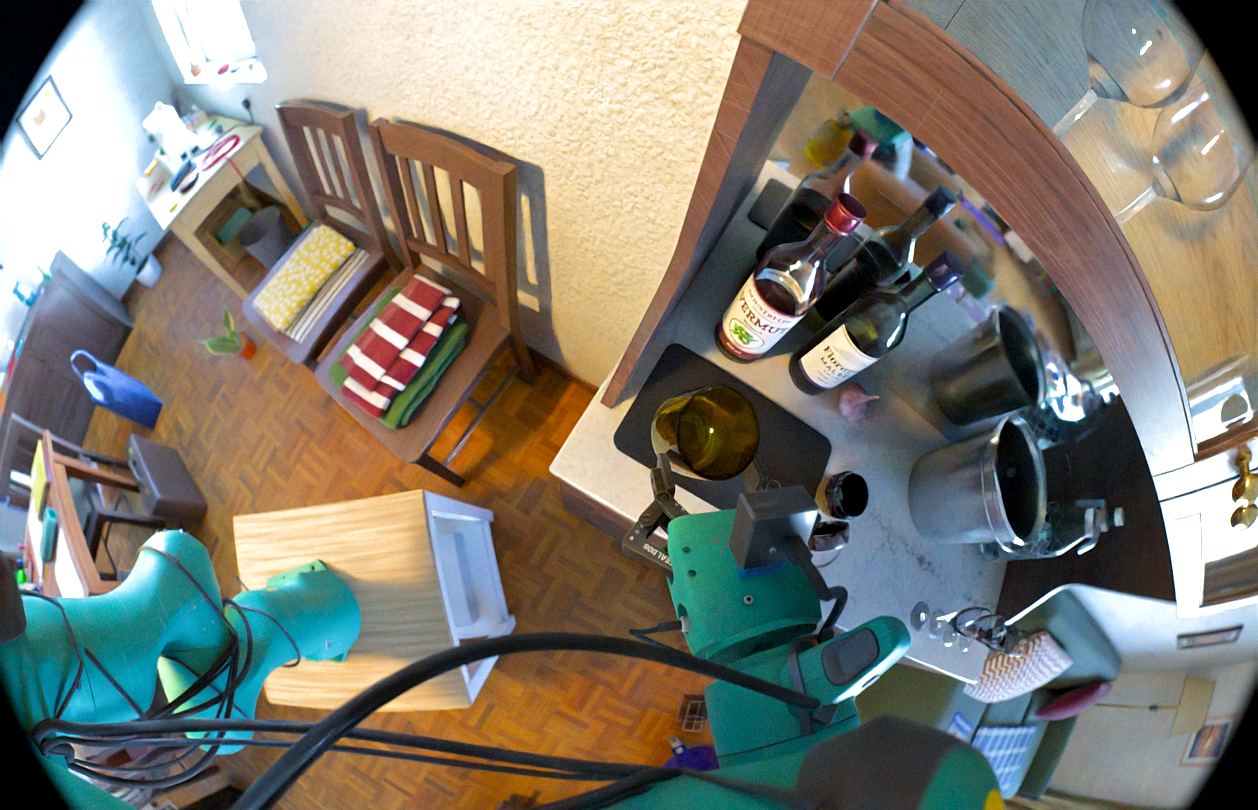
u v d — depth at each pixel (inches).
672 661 6.22
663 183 20.52
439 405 34.81
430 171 25.32
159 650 4.88
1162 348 2.63
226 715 6.15
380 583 21.44
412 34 15.37
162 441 39.86
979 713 33.50
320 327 34.76
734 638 7.94
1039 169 3.06
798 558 7.41
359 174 28.00
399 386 31.25
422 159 24.37
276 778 2.07
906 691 34.27
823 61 4.07
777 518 7.71
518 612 46.38
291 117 23.56
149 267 42.23
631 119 17.43
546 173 23.92
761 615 8.40
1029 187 3.43
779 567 8.94
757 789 2.87
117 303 37.84
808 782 2.64
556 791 38.76
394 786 34.15
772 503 7.99
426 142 22.42
